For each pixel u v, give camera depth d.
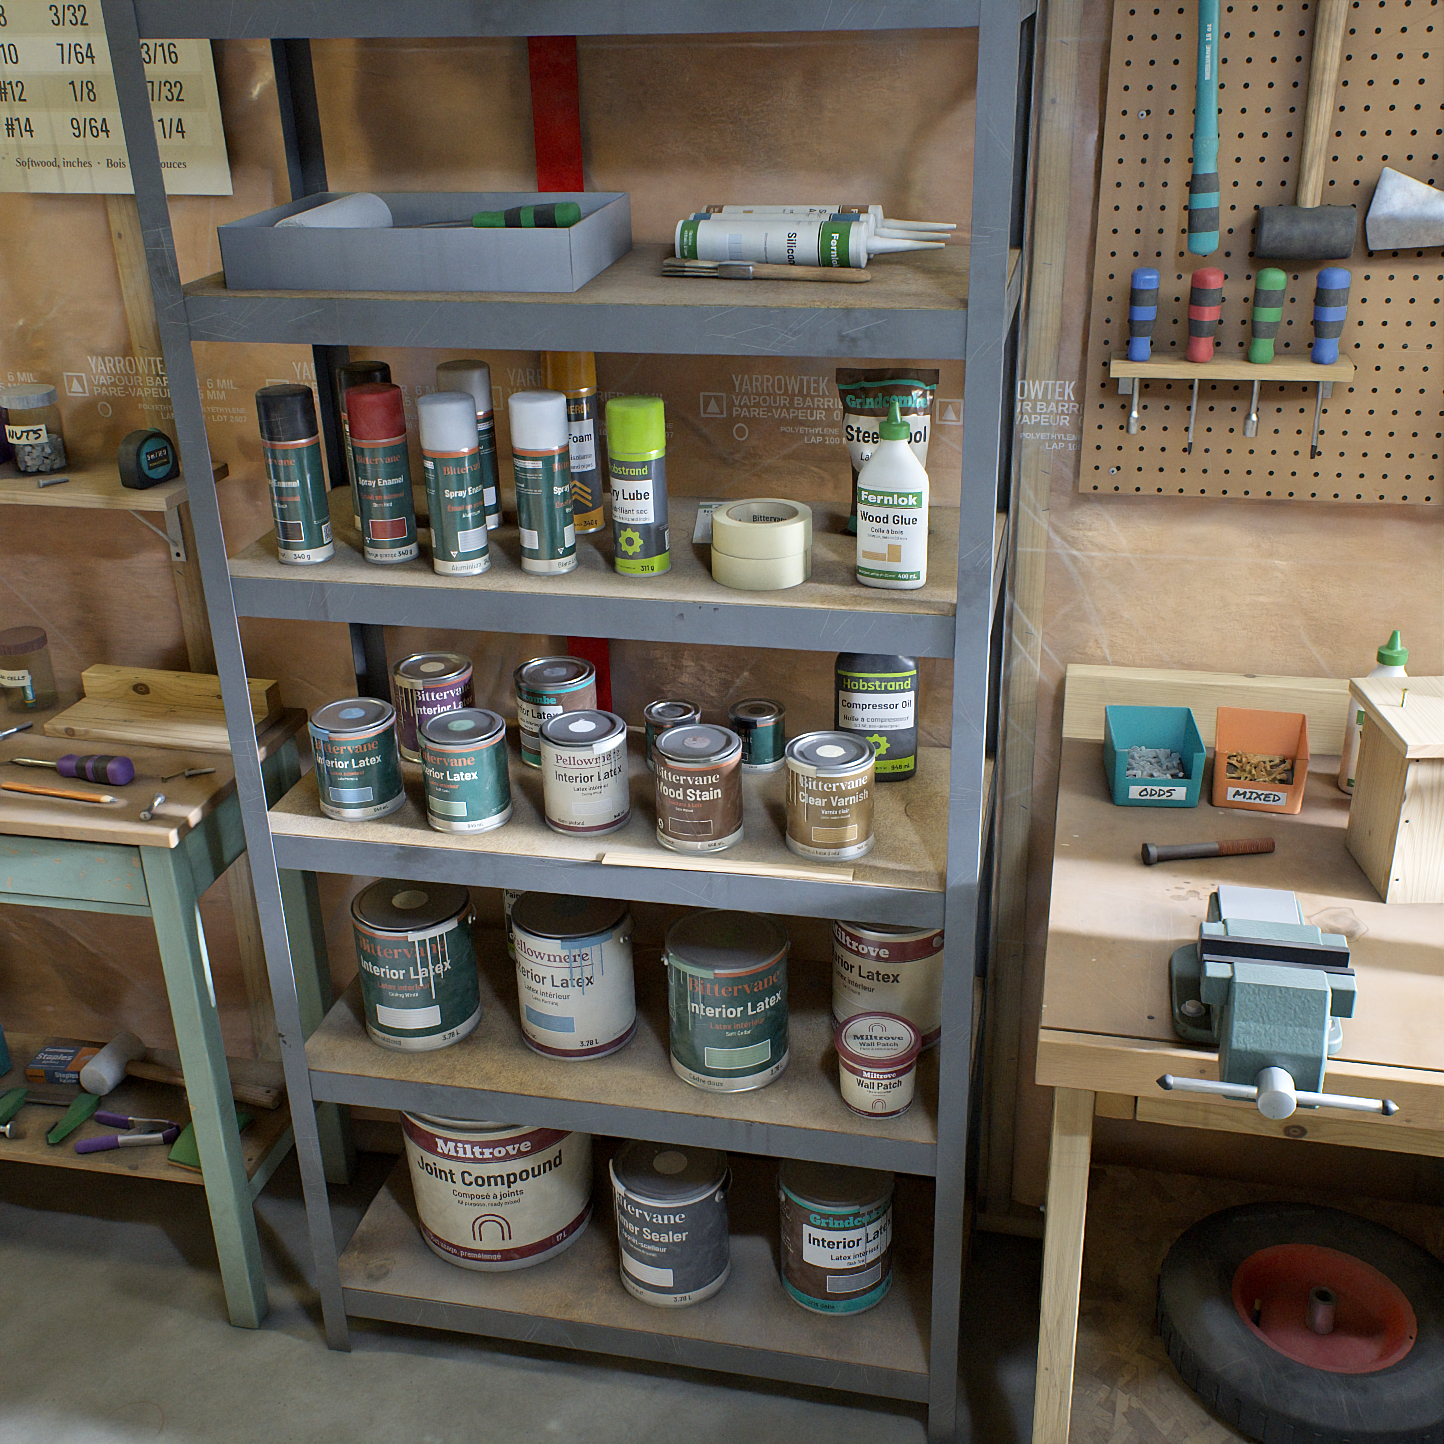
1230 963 1.446
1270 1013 1.414
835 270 1.755
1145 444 2.004
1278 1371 1.947
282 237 1.773
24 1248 2.643
